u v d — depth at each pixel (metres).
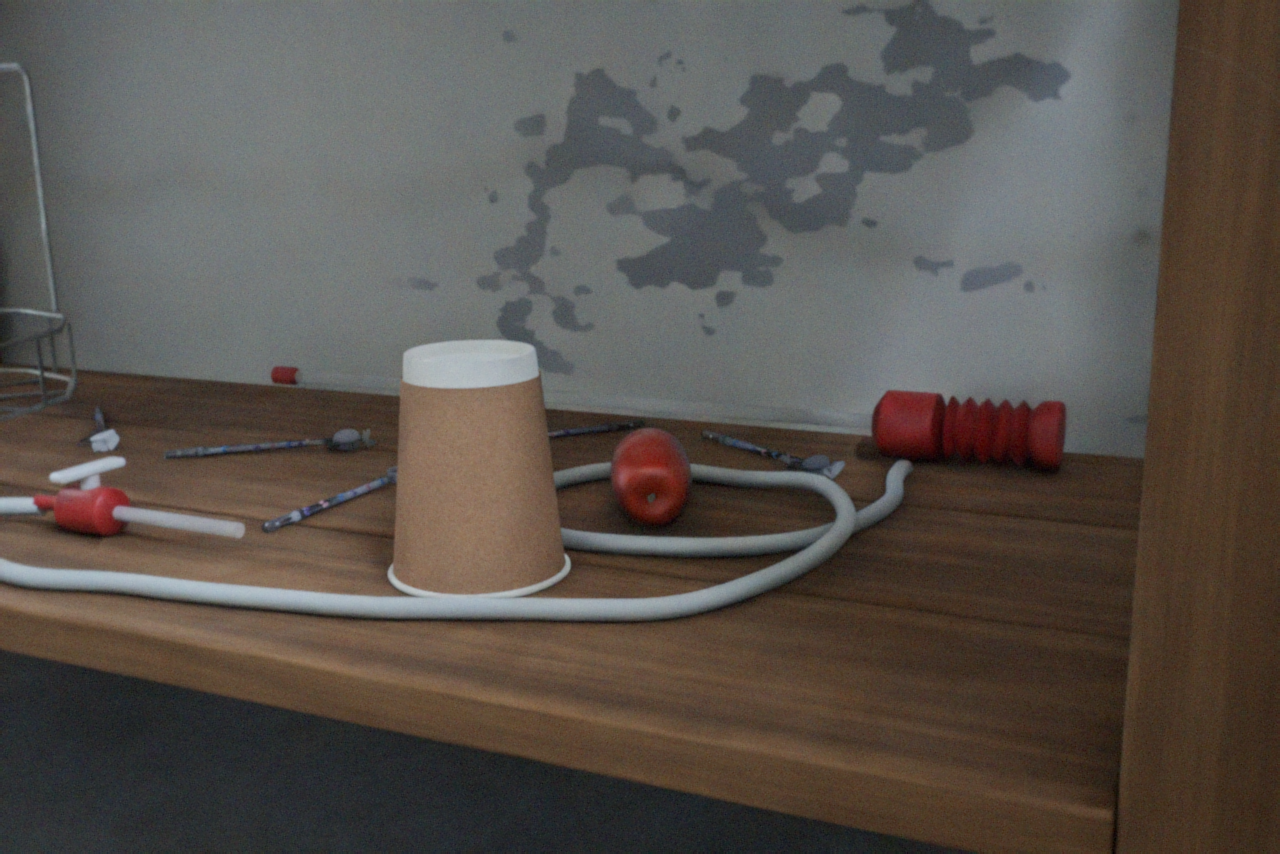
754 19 0.957
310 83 1.129
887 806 0.449
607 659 0.543
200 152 1.196
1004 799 0.431
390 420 0.988
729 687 0.514
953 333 0.947
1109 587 0.616
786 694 0.507
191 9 1.165
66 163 1.266
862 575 0.637
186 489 0.809
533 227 1.069
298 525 0.742
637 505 0.697
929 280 0.946
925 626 0.572
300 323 1.191
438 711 0.522
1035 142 0.895
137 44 1.198
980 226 0.923
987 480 0.799
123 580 0.624
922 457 0.832
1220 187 0.365
